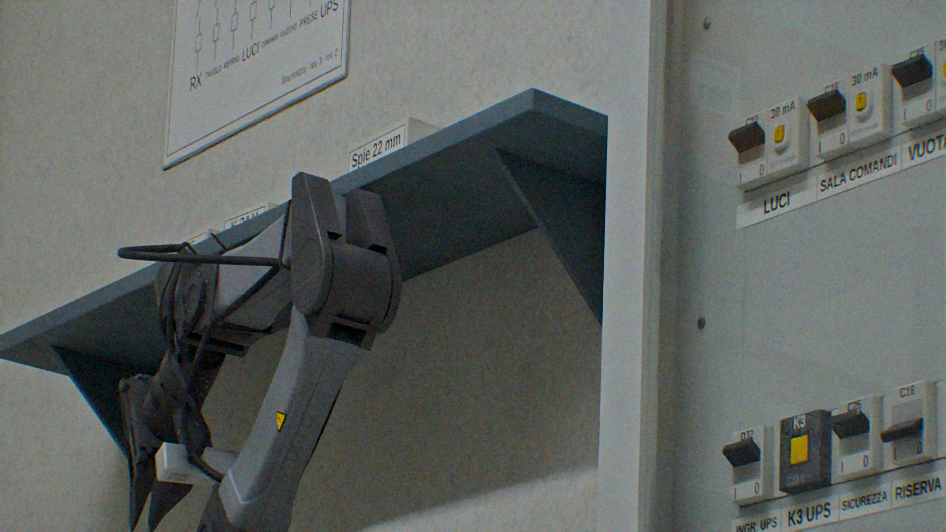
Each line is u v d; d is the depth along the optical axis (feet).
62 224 12.066
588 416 8.757
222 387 10.688
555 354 8.954
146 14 11.734
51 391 11.889
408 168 8.675
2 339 10.870
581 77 9.086
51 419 11.845
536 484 8.924
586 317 8.850
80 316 10.362
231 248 9.511
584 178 8.672
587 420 8.758
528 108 8.175
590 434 8.733
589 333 8.823
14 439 12.108
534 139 8.378
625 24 7.144
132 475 9.561
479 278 9.379
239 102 10.924
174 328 9.357
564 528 8.764
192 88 11.265
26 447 11.998
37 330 10.627
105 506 11.315
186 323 9.091
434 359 9.522
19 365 12.188
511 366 9.143
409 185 8.820
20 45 12.727
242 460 8.710
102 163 11.845
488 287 9.327
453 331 9.455
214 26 11.197
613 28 7.183
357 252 8.431
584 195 8.669
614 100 7.129
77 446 11.606
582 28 9.126
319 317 8.368
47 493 11.762
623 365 6.918
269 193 10.635
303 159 10.467
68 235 12.000
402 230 9.234
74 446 11.628
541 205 8.548
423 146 8.608
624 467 6.848
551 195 8.581
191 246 9.334
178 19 11.464
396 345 9.732
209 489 10.642
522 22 9.418
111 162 11.777
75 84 12.187
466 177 8.722
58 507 11.657
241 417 10.532
